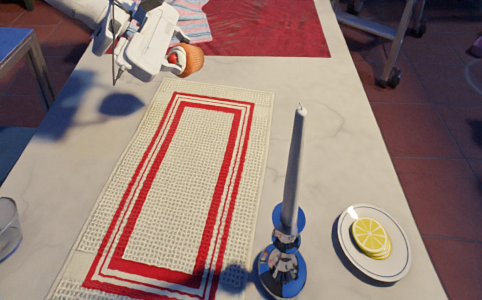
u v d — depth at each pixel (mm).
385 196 716
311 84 981
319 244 641
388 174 756
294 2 1351
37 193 721
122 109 906
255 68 1035
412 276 605
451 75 2130
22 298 589
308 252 630
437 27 2551
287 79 997
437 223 1417
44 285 598
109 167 769
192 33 1172
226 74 1013
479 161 1647
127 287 587
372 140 828
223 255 623
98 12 691
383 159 786
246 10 1302
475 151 1691
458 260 1321
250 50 1104
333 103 923
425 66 2198
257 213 684
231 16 1268
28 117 1860
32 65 1353
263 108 904
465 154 1676
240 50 1104
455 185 1548
